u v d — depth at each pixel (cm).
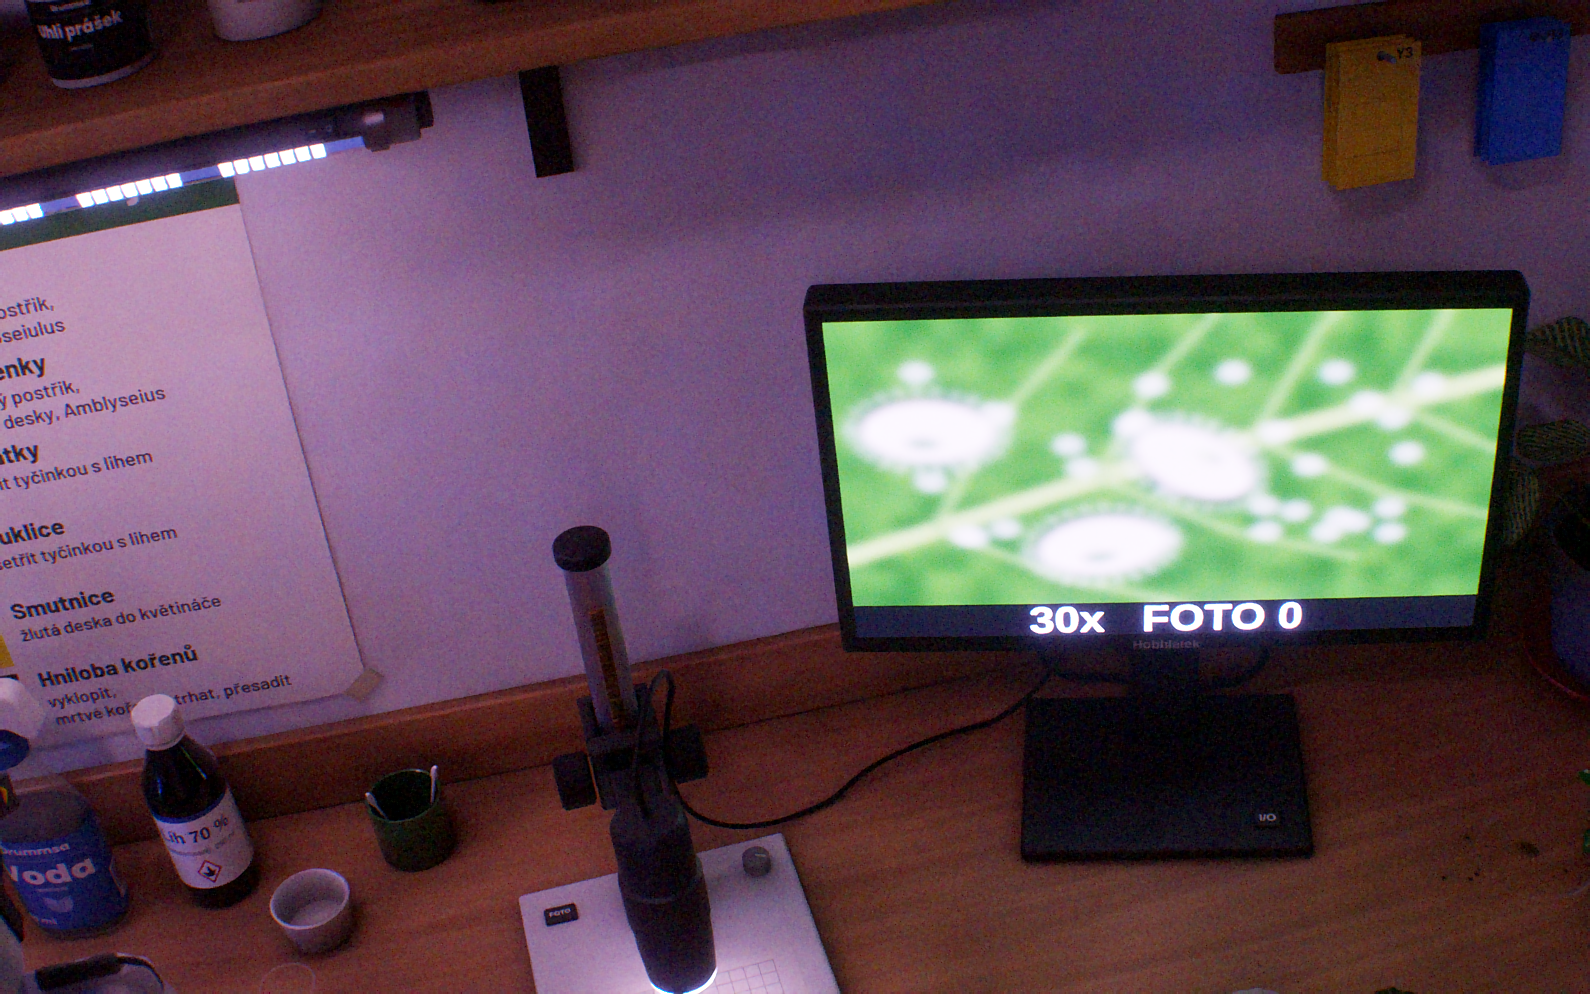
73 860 117.2
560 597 129.0
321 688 127.9
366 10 92.9
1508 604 141.7
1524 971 110.6
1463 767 126.8
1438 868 119.0
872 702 138.3
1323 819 124.0
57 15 85.1
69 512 115.7
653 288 118.3
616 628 107.6
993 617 121.6
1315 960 113.4
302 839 129.1
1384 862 120.0
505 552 125.9
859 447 115.0
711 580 131.3
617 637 107.9
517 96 109.3
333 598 124.3
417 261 113.2
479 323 116.5
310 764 129.4
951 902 120.5
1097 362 110.3
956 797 129.0
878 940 118.1
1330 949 114.1
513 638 129.9
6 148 83.1
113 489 115.7
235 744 127.8
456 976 117.3
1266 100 121.8
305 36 90.5
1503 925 114.1
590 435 122.8
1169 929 116.9
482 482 122.6
